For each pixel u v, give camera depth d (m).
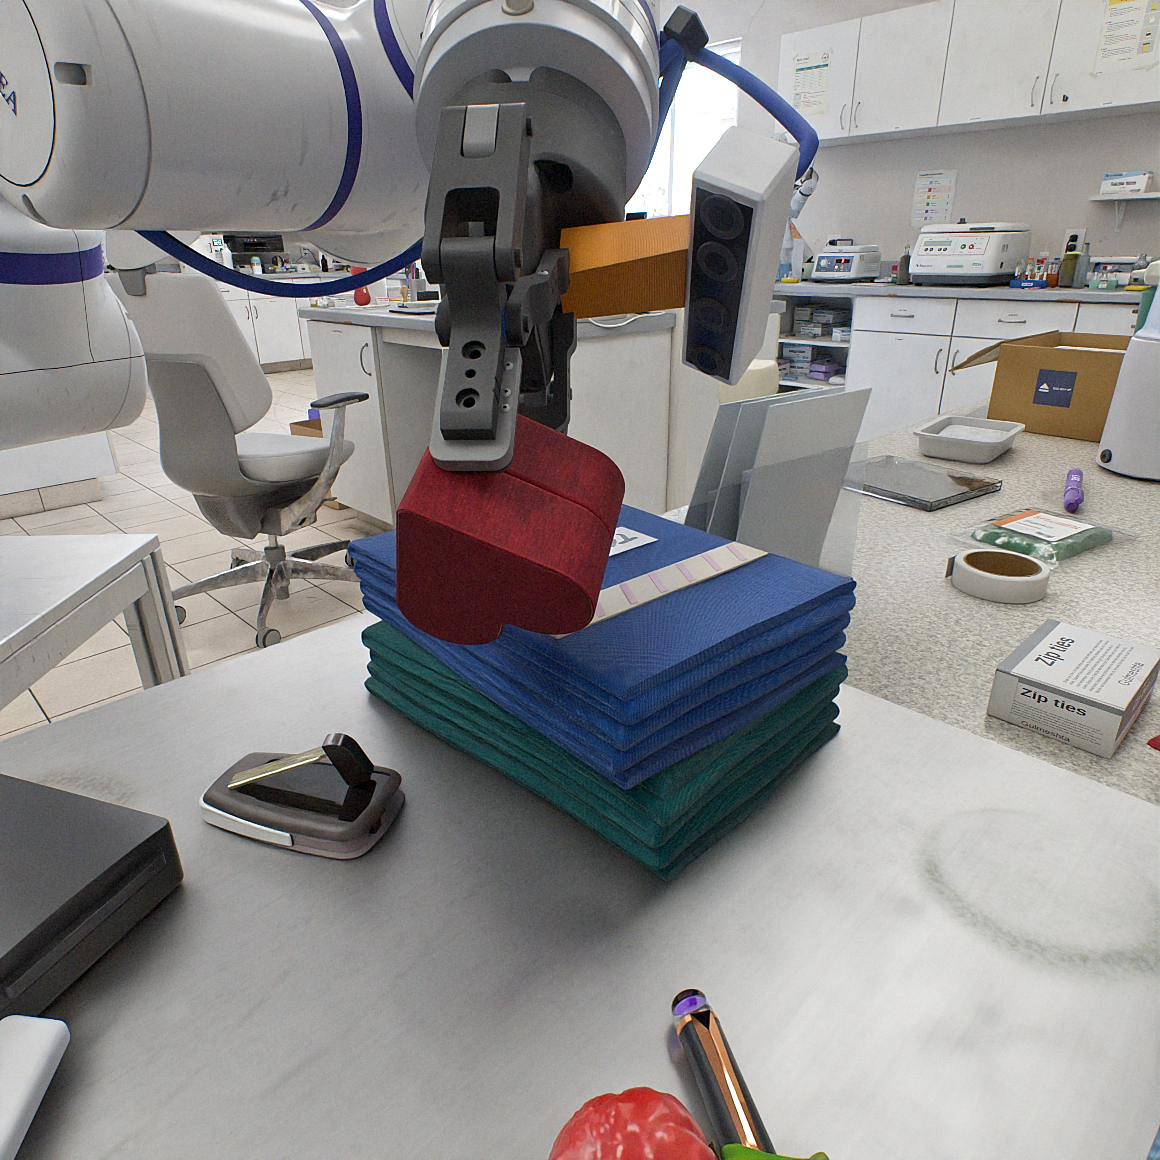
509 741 0.311
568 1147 0.161
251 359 2.107
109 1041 0.218
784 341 4.337
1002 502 0.781
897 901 0.260
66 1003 0.229
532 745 0.304
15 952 0.215
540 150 0.259
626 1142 0.159
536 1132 0.194
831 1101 0.200
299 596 2.707
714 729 0.276
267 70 0.312
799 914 0.255
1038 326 3.396
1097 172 3.582
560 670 0.259
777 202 0.242
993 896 0.261
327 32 0.340
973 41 3.508
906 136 4.042
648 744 0.256
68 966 0.231
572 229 0.277
